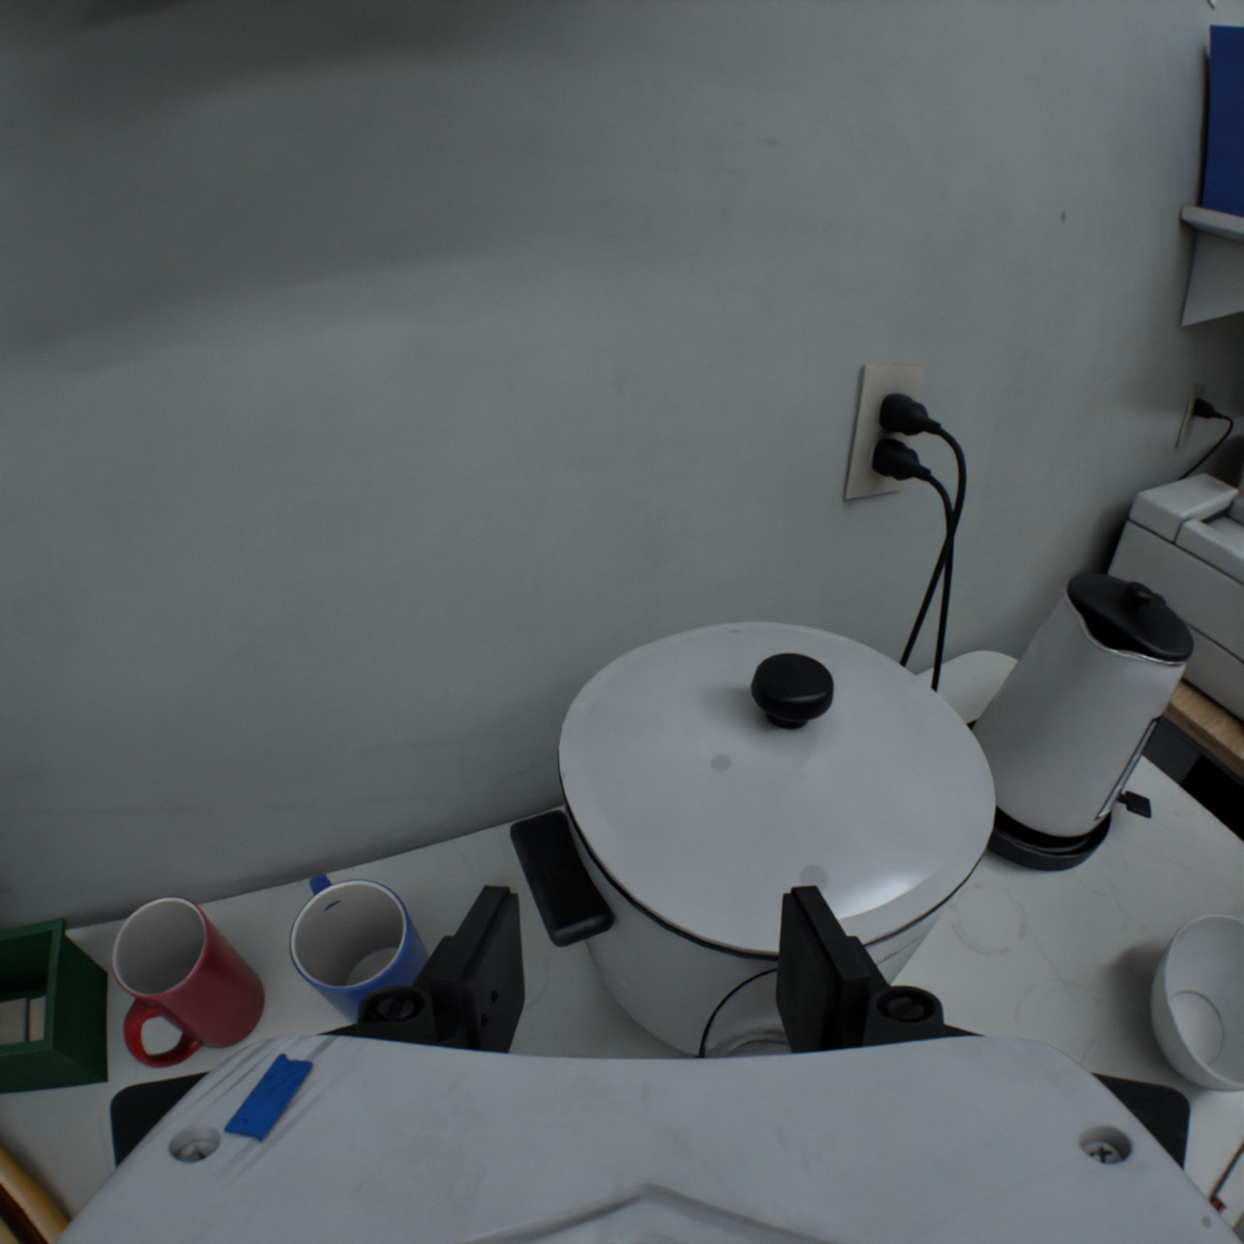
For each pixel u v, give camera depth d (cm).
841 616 58.5
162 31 15.6
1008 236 43.0
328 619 36.6
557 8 23.2
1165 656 35.1
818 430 45.5
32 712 29.1
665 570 46.3
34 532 24.9
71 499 25.4
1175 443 78.0
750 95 29.7
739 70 28.6
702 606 49.8
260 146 21.6
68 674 29.5
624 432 38.9
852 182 35.4
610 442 38.9
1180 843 45.1
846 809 27.2
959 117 35.1
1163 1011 27.6
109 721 32.3
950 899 26.4
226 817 40.2
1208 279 55.6
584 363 35.4
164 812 37.4
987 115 35.8
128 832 36.6
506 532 39.1
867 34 29.3
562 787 31.2
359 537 34.9
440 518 36.6
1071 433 61.5
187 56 17.1
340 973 36.6
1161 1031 27.3
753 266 36.3
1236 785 82.1
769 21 27.2
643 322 35.5
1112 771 40.2
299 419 29.9
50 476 24.2
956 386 49.5
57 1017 24.7
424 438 33.6
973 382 50.1
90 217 19.1
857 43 29.6
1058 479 64.9
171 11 15.2
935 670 50.1
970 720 61.9
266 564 33.0
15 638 26.7
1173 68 38.7
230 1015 31.1
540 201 29.2
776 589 52.5
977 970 38.5
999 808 46.7
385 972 30.5
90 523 26.6
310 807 43.2
